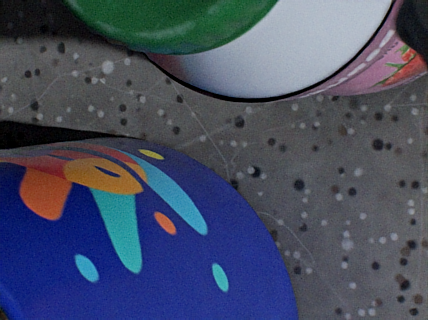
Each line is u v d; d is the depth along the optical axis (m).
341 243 0.250
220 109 0.258
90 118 0.269
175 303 0.201
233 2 0.145
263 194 0.255
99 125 0.269
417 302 0.245
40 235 0.181
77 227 0.192
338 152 0.249
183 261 0.212
